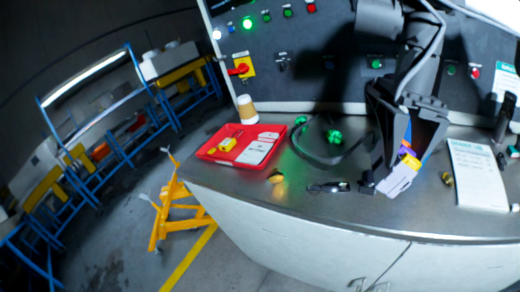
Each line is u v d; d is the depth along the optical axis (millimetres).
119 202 1976
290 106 654
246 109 623
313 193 368
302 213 341
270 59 569
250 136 608
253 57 593
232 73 636
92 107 3811
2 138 1291
